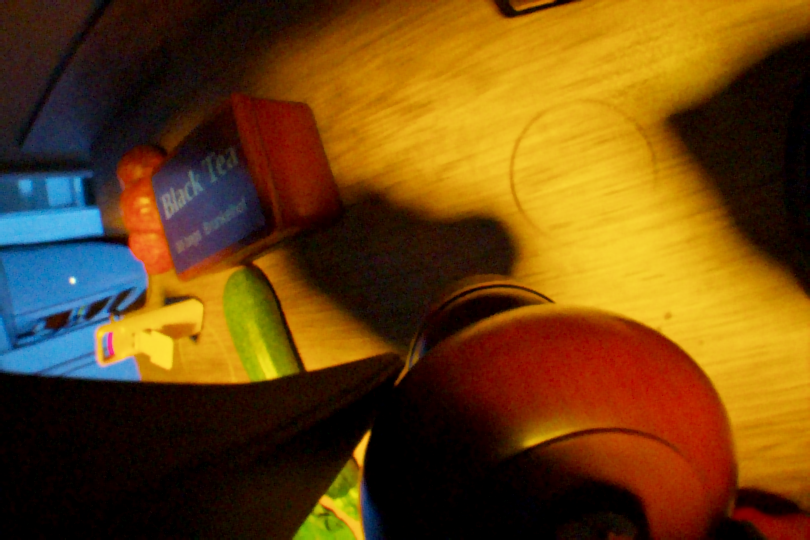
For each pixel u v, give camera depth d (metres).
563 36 0.202
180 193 0.247
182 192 0.246
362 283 0.264
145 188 0.309
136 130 0.387
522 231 0.218
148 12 0.266
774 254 0.167
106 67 0.309
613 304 0.200
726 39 0.170
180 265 0.253
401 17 0.240
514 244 0.220
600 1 0.193
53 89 0.303
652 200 0.190
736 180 0.173
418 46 0.237
